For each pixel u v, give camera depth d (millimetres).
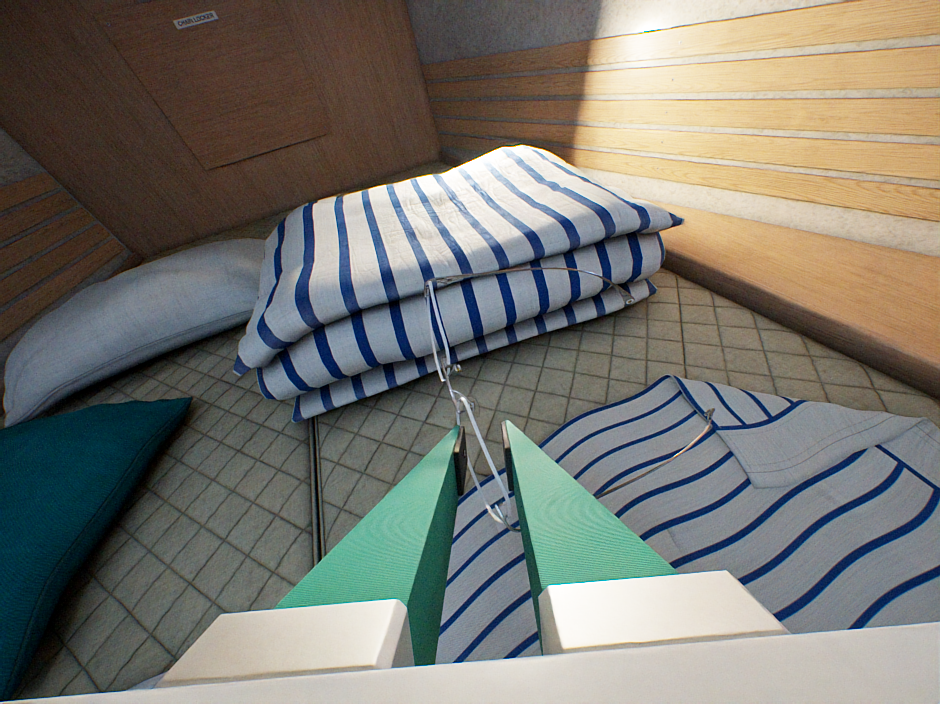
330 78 1183
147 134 1093
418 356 464
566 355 521
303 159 1293
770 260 604
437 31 1102
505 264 433
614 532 62
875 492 319
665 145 752
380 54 1195
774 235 653
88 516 414
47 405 633
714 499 340
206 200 1255
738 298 549
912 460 332
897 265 538
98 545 442
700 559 309
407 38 1197
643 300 582
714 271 565
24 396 610
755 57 573
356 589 53
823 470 340
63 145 1038
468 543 355
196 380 659
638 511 346
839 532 303
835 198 587
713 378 444
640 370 477
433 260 435
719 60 610
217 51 1036
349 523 400
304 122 1219
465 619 310
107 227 1193
